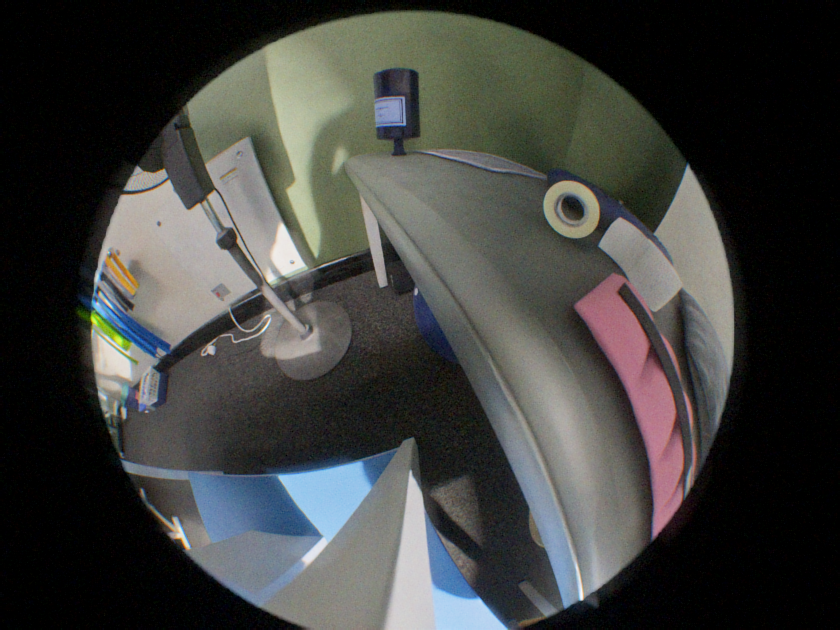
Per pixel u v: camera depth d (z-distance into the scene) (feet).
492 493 1.386
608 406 0.167
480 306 0.297
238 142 0.586
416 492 0.392
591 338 0.229
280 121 0.712
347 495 0.911
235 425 1.665
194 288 1.538
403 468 0.525
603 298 0.200
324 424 1.827
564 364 0.211
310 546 0.516
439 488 1.471
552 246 0.364
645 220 1.025
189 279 1.381
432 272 0.369
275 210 1.476
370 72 0.544
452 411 1.917
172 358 1.854
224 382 1.983
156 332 1.273
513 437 0.245
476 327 0.301
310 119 0.860
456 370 2.164
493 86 0.773
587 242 0.411
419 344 2.350
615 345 0.171
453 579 0.461
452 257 0.345
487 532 1.107
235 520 0.518
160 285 0.979
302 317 2.467
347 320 2.480
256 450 1.541
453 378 2.115
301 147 1.105
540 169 2.127
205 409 1.683
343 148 1.327
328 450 1.671
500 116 1.230
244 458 1.440
